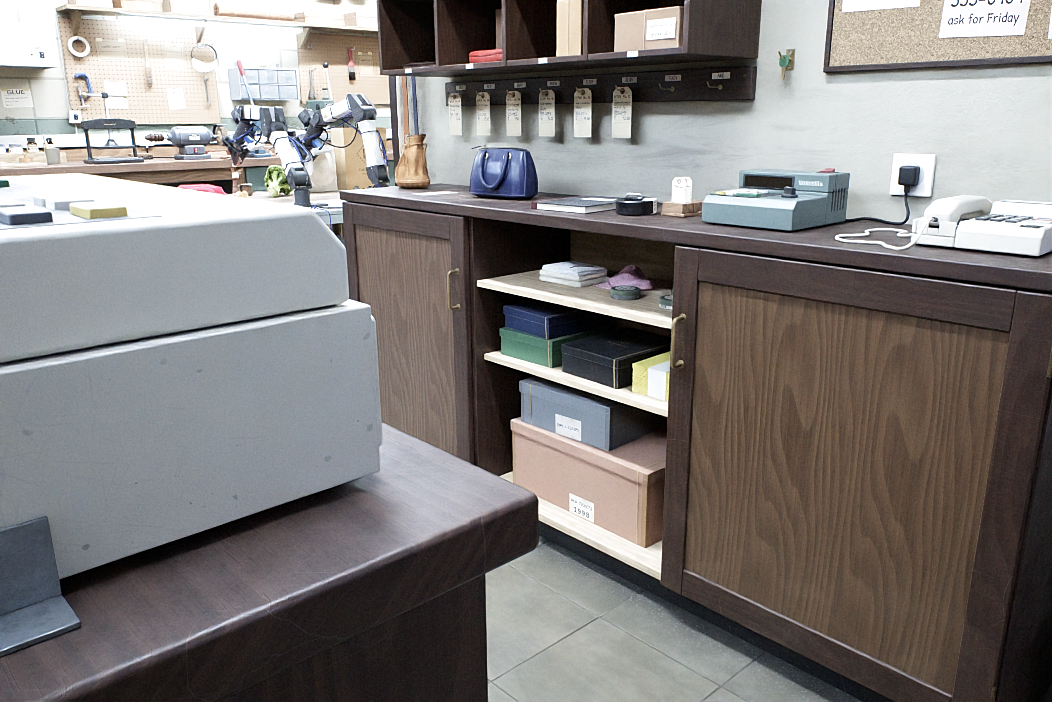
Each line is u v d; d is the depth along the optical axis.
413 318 2.433
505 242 2.259
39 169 4.298
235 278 0.391
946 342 1.322
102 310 0.354
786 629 1.651
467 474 0.481
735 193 1.696
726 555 1.736
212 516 0.401
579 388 2.031
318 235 0.417
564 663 1.749
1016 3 1.487
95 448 0.357
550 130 2.352
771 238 1.526
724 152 2.003
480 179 2.276
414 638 0.440
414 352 2.463
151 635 0.333
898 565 1.456
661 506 2.023
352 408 0.444
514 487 0.463
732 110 1.966
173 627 0.338
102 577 0.375
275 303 0.408
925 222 1.367
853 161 1.774
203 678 0.336
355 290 2.631
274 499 0.422
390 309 2.516
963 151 1.611
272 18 5.446
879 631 1.508
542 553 2.189
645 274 2.248
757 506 1.654
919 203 1.690
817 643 1.603
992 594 1.337
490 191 2.279
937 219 1.390
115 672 0.313
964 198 1.437
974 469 1.328
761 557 1.671
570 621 1.894
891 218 1.738
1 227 0.340
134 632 0.335
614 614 1.919
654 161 2.163
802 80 1.824
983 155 1.586
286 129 3.439
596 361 2.010
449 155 2.787
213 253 0.382
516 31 2.121
